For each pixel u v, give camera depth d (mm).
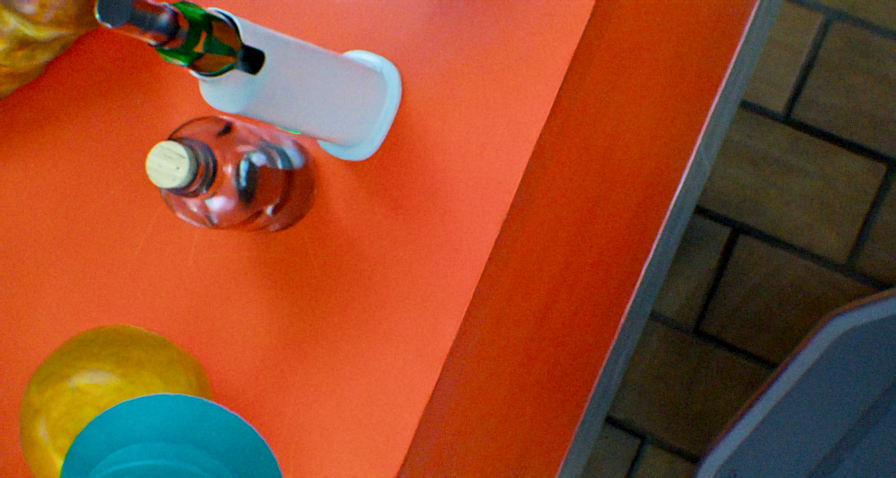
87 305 650
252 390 631
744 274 1443
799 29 1438
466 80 614
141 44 647
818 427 1174
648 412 1460
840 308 1255
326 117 563
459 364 638
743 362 1440
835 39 1430
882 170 1416
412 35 620
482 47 613
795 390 1179
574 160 796
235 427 232
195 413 230
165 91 644
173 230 641
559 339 978
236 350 633
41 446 562
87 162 652
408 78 620
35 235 656
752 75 1447
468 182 612
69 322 651
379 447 618
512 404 916
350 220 623
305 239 628
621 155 918
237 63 491
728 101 1273
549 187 766
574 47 604
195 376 576
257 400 630
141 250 645
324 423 623
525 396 946
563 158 769
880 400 1163
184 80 642
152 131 645
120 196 648
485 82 612
